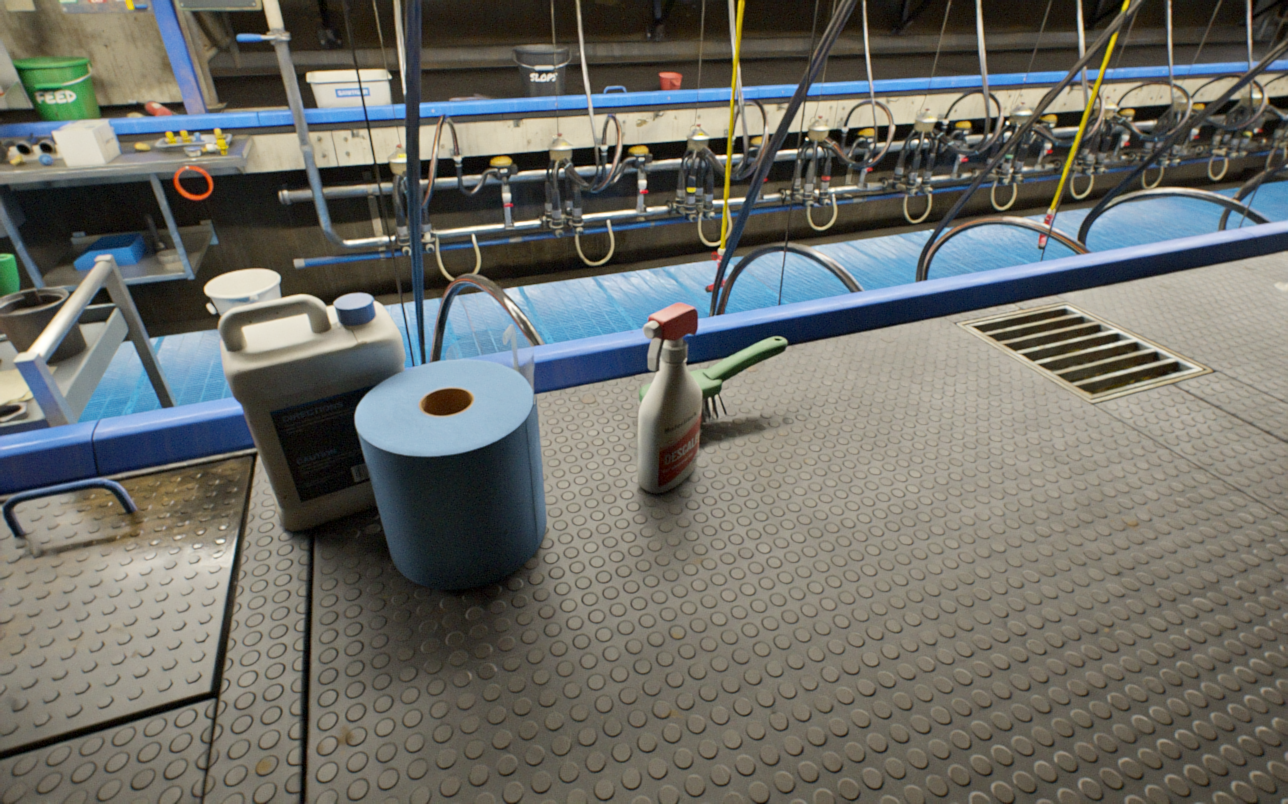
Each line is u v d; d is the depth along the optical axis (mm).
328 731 615
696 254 4328
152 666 670
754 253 1794
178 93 3161
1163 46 6410
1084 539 832
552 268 4041
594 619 723
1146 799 571
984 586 767
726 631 712
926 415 1059
